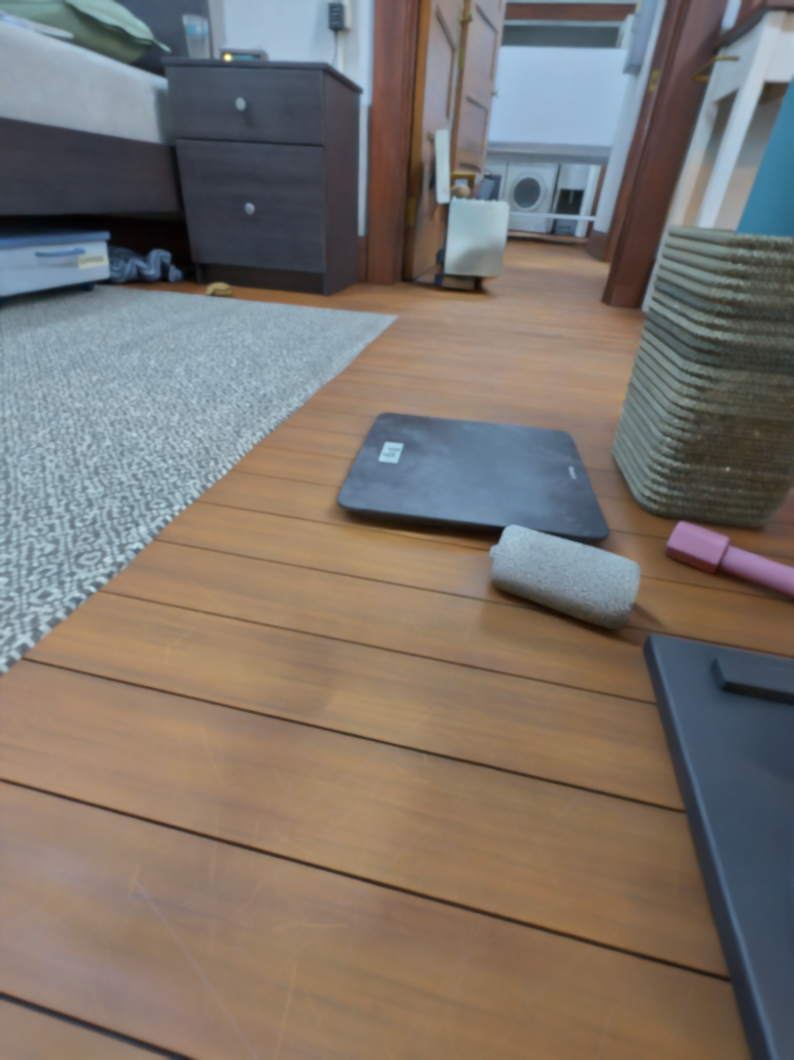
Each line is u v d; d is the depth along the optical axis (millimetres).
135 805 300
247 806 304
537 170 6546
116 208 1475
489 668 404
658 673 387
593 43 6251
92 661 388
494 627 443
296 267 1736
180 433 736
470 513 556
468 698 379
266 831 292
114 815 295
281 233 1690
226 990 234
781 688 362
